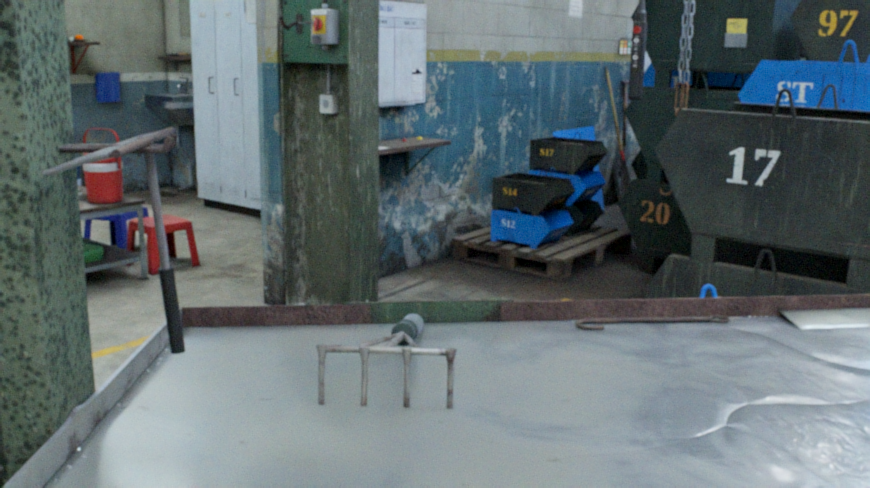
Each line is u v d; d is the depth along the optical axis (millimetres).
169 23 7210
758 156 2832
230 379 1236
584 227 5346
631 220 4979
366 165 3803
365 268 3915
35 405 930
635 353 1362
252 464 944
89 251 4389
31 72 875
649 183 4864
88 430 1023
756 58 4363
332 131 3874
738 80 5239
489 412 1102
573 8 6057
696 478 904
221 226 5975
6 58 837
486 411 1106
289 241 4088
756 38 4344
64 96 970
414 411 1108
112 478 904
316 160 3974
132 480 900
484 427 1051
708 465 936
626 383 1217
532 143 5269
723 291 2997
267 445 997
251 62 5965
